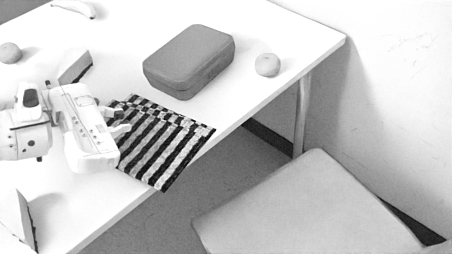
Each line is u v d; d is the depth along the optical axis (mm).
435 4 894
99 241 1537
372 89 1175
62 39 1169
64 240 750
